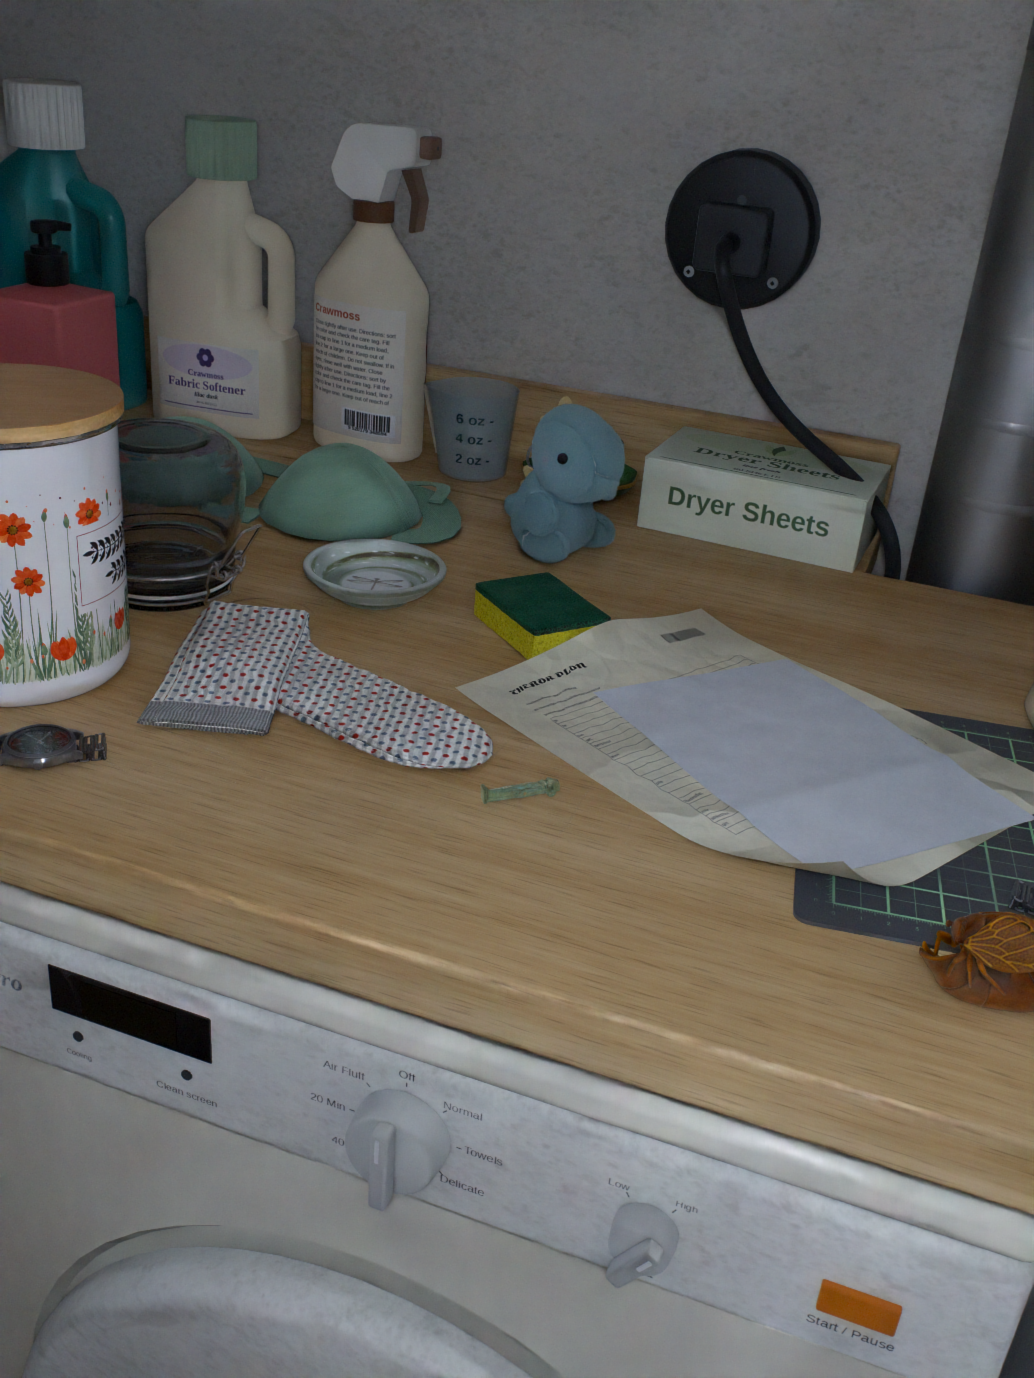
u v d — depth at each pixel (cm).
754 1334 61.2
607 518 101.7
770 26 100.7
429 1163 60.5
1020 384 95.1
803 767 73.6
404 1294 70.2
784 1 99.6
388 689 77.1
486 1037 57.6
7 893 67.2
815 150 103.0
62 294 108.1
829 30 99.4
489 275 116.3
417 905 60.4
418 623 87.6
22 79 116.1
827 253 105.7
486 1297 66.8
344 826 65.6
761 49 101.5
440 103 111.8
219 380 117.8
